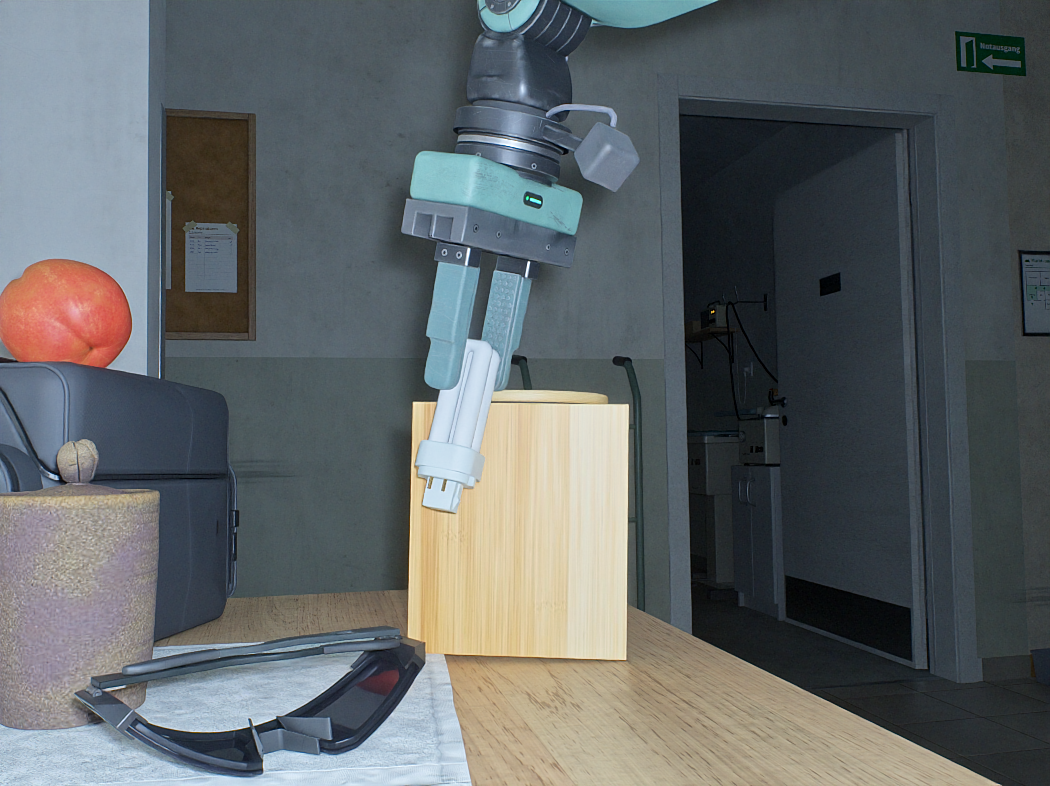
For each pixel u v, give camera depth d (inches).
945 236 136.25
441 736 16.81
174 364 112.31
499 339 23.24
